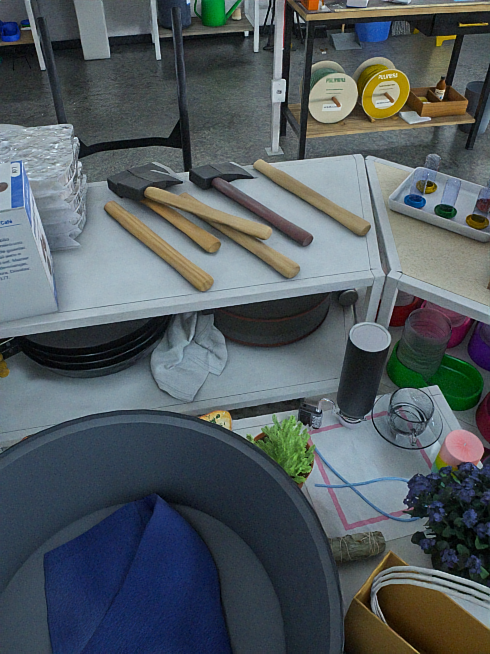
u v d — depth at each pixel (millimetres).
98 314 1051
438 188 1360
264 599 857
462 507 761
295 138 3572
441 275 1129
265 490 833
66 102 3998
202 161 3364
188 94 4079
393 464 1043
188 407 1325
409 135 3602
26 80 4307
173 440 892
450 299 1077
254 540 896
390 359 1377
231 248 1195
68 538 927
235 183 1385
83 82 4262
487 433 1244
